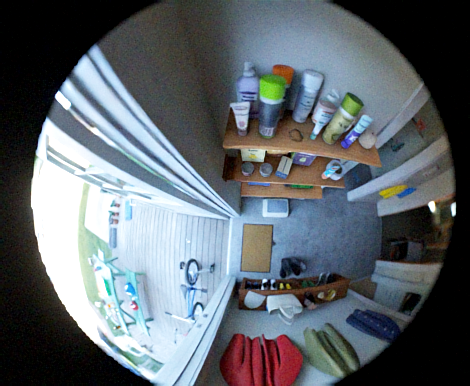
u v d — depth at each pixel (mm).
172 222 1855
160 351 965
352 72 186
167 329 1278
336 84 261
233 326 803
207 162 447
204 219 1843
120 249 1750
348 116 242
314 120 393
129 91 90
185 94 257
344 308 795
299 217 1770
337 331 477
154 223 1864
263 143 392
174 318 1382
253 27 136
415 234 1276
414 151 671
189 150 307
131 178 278
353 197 1616
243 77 273
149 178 330
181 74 208
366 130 323
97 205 2063
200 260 1688
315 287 1112
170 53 136
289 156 728
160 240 1786
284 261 1500
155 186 362
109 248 1753
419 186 644
